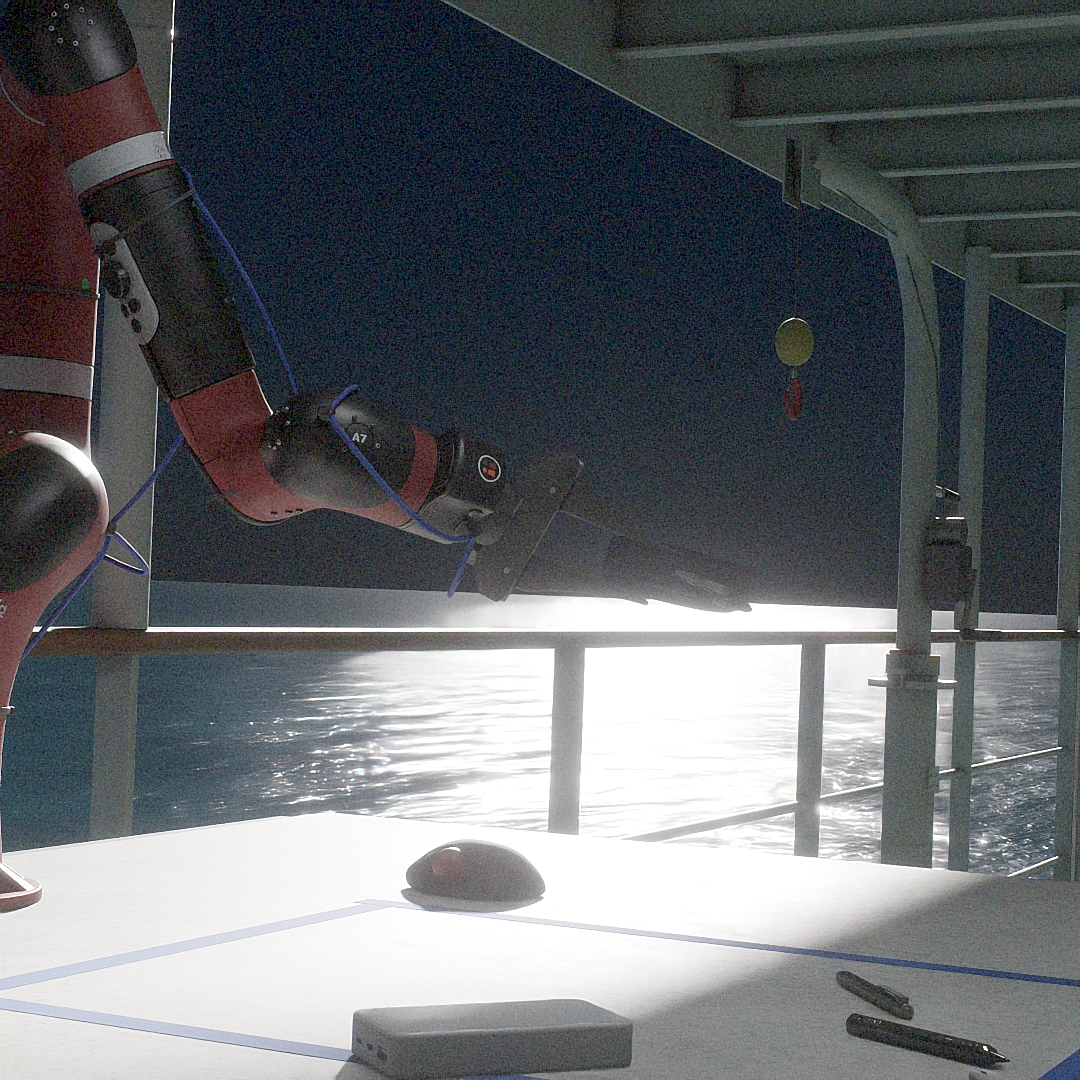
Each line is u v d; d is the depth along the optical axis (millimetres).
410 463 1760
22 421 1941
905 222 5137
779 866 2205
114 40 1820
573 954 1621
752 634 4945
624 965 1581
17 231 1960
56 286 1958
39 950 1551
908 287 5299
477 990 1461
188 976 1472
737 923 1807
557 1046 1223
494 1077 1201
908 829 5303
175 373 1838
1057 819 7931
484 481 1775
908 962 1640
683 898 1944
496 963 1569
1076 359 7899
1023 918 1899
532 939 1683
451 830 2419
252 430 1813
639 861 2202
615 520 1897
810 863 2240
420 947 1626
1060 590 7898
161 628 2982
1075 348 7901
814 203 4586
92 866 2008
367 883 1964
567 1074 1217
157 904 1790
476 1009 1261
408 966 1543
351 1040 1286
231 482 1826
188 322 1830
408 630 3557
